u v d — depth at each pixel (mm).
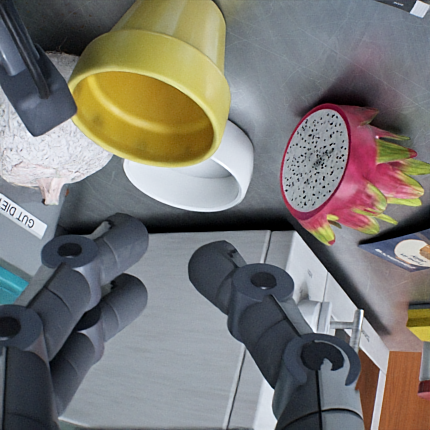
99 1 380
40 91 152
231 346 565
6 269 493
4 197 510
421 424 1994
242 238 630
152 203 662
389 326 867
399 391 2110
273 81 418
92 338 158
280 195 573
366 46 361
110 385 615
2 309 124
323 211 395
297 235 604
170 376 582
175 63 299
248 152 487
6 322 120
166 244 684
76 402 626
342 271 711
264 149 505
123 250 157
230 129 472
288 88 421
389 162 409
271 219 626
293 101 434
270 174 541
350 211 401
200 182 563
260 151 509
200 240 660
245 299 154
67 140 399
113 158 585
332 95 416
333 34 359
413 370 2124
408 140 440
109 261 153
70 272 140
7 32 158
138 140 385
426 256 576
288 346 137
